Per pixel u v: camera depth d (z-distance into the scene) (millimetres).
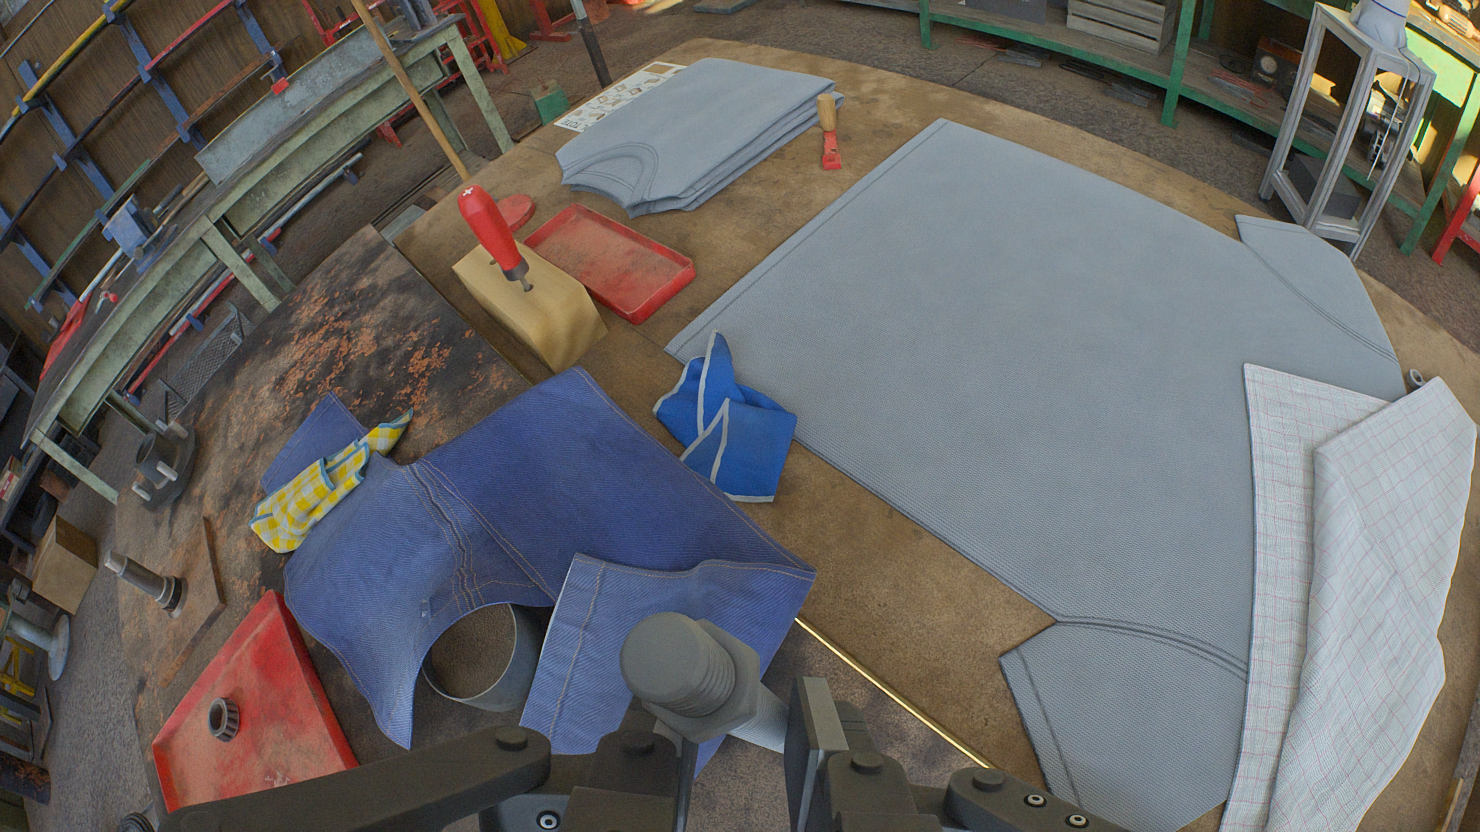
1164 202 582
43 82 1184
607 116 829
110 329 1086
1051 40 2040
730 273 628
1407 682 253
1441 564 285
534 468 458
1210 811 277
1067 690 347
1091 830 63
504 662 348
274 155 1302
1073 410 460
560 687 359
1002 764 335
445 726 363
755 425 497
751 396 517
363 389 578
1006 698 358
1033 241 572
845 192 662
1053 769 321
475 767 69
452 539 445
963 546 420
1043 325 512
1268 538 358
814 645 358
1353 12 875
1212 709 311
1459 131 899
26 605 1793
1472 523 297
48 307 1952
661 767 79
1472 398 354
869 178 671
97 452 2321
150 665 428
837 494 467
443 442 509
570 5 3876
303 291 746
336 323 668
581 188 787
